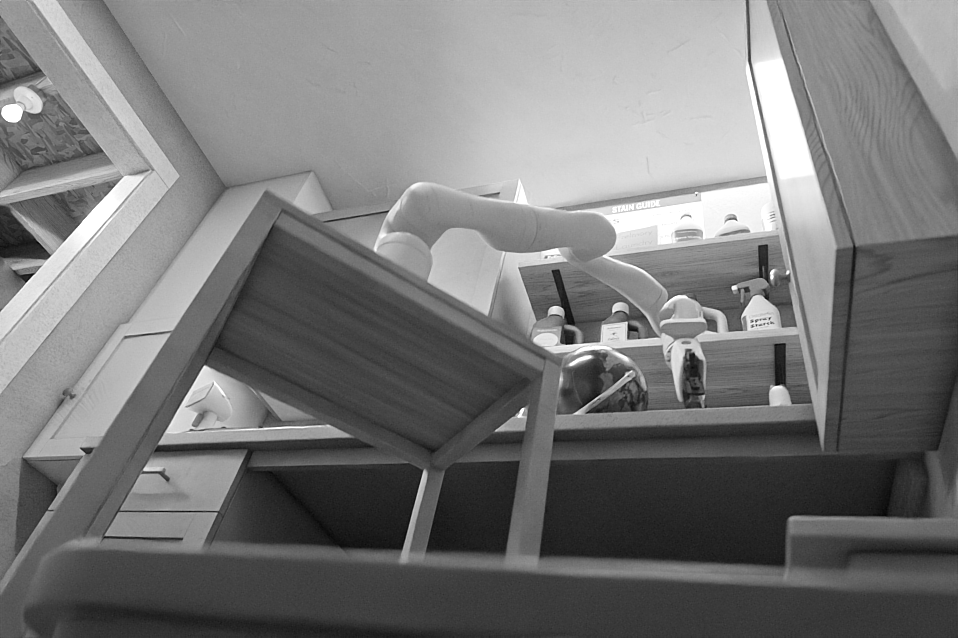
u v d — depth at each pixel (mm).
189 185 2662
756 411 1094
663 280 1966
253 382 974
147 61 2491
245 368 972
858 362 843
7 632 440
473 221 1125
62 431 1976
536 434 781
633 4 2048
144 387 571
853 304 779
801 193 1014
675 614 181
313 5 2227
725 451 1097
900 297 760
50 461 1916
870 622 167
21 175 3319
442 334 863
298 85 2452
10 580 456
